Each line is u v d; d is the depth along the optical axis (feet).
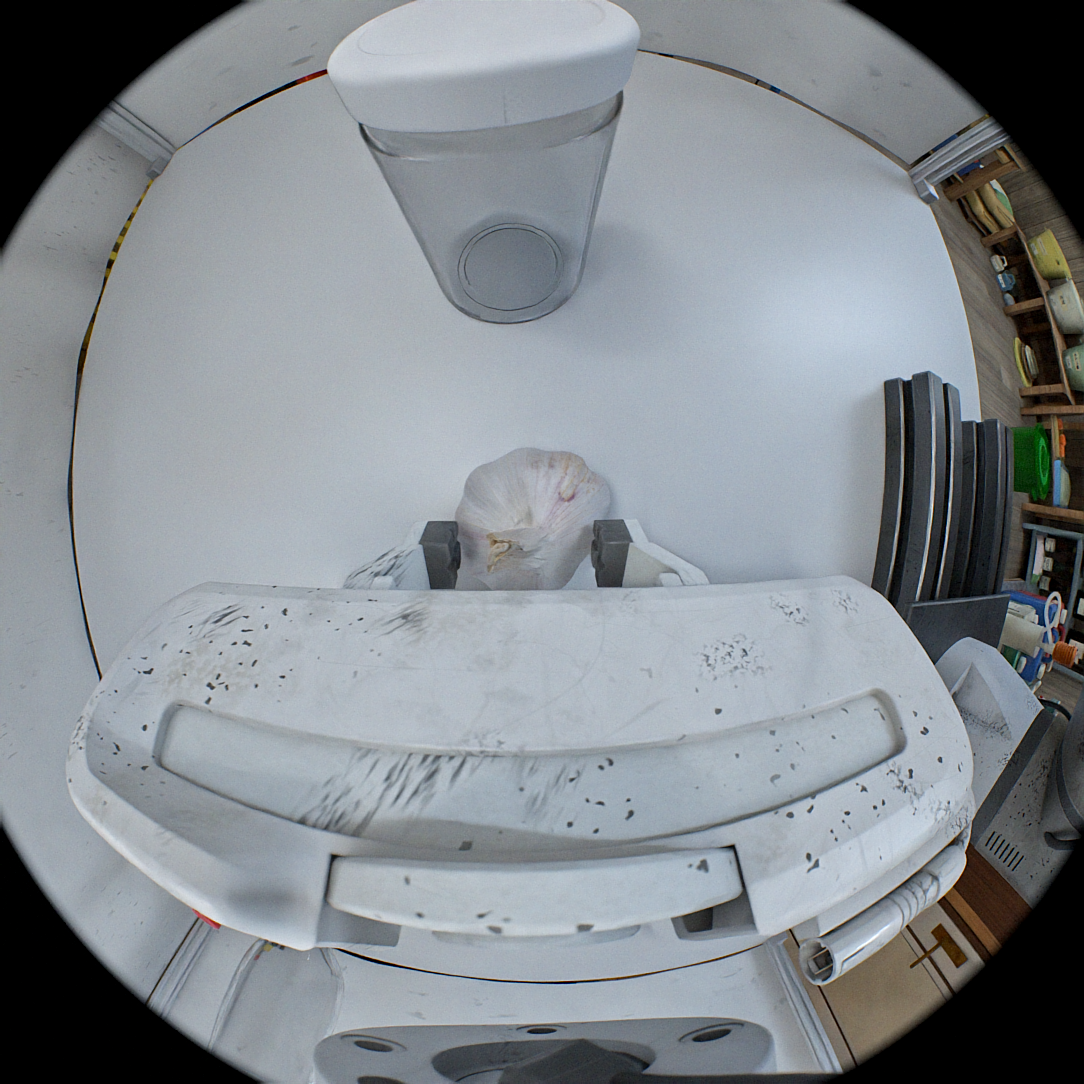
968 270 2.600
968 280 2.642
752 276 0.491
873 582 0.563
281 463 0.525
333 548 0.546
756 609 0.243
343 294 0.487
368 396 0.514
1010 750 0.204
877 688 0.173
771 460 0.538
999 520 0.428
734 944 0.807
